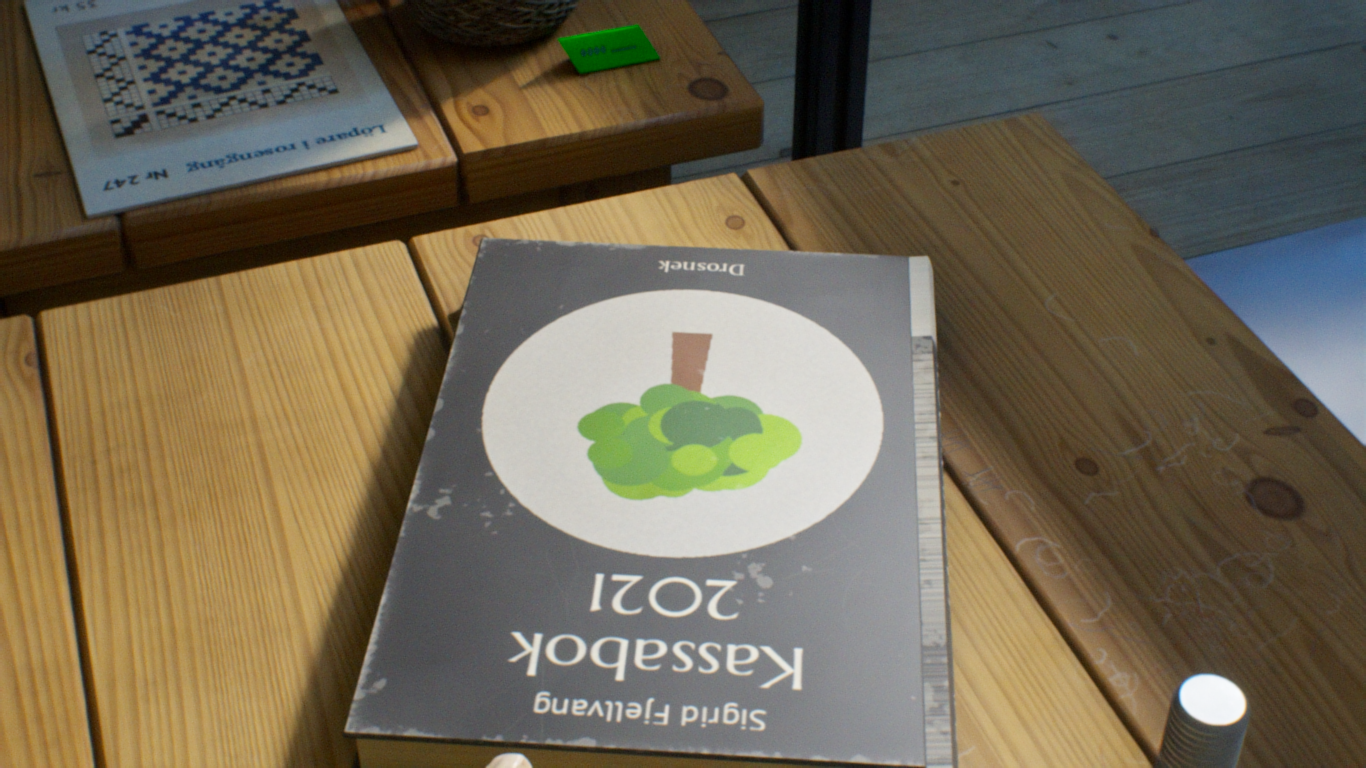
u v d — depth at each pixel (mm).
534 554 581
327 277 732
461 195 854
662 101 878
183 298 721
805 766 523
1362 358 1514
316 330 705
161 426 661
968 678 569
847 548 583
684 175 2155
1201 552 612
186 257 819
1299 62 2364
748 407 637
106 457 648
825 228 759
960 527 621
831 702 534
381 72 899
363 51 909
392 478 640
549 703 533
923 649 551
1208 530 620
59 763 543
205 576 603
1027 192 780
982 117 2257
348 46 913
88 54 906
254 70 894
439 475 609
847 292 689
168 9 942
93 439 656
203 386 679
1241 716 473
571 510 596
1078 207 772
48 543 615
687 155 882
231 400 673
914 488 605
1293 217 2089
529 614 561
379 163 835
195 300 720
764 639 553
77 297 864
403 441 655
